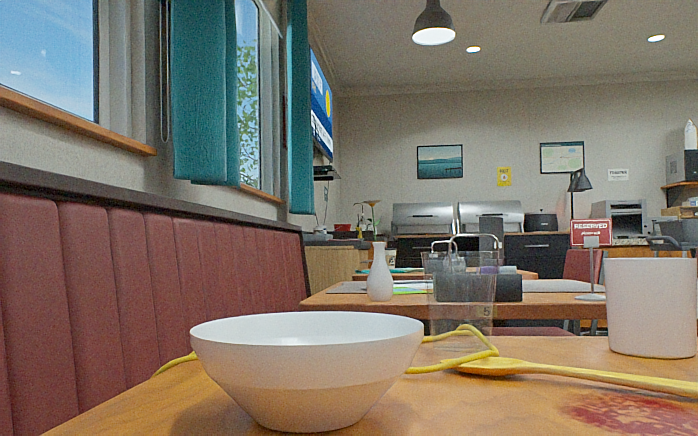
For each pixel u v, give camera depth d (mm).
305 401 293
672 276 508
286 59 3299
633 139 5637
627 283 525
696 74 5572
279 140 3075
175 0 1537
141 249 1233
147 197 1259
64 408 901
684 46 4899
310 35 4189
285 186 3203
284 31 3258
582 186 5169
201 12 1569
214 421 343
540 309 1031
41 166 1052
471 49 4852
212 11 1577
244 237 2064
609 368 476
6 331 813
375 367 294
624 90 5661
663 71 5581
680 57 5183
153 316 1247
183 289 1440
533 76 5659
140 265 1218
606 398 383
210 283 1630
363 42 4650
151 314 1239
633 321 522
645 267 514
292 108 3032
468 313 1046
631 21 4327
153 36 1536
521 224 5386
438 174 5836
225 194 2124
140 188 1441
